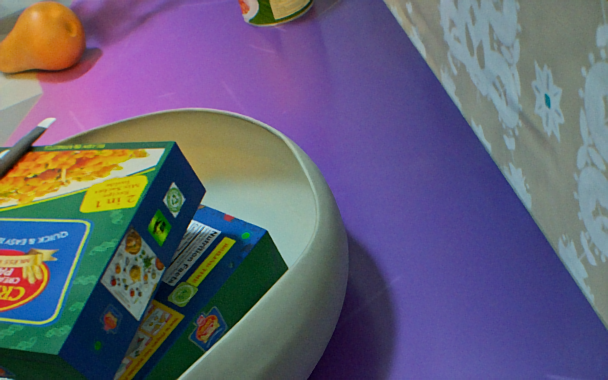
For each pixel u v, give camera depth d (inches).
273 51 24.22
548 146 13.93
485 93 16.86
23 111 25.18
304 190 16.59
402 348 14.88
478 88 17.28
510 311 14.96
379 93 21.23
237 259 14.48
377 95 21.18
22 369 11.87
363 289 16.17
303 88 22.25
